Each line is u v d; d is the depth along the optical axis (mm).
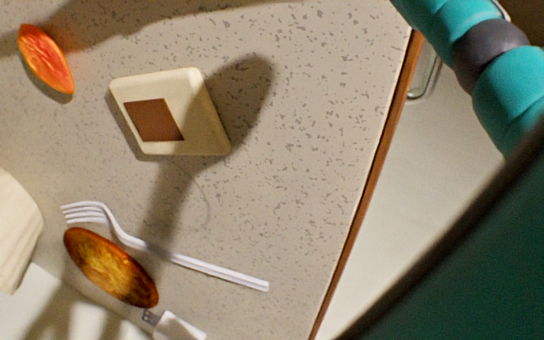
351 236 211
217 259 275
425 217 564
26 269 466
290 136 188
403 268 509
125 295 362
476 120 716
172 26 177
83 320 433
